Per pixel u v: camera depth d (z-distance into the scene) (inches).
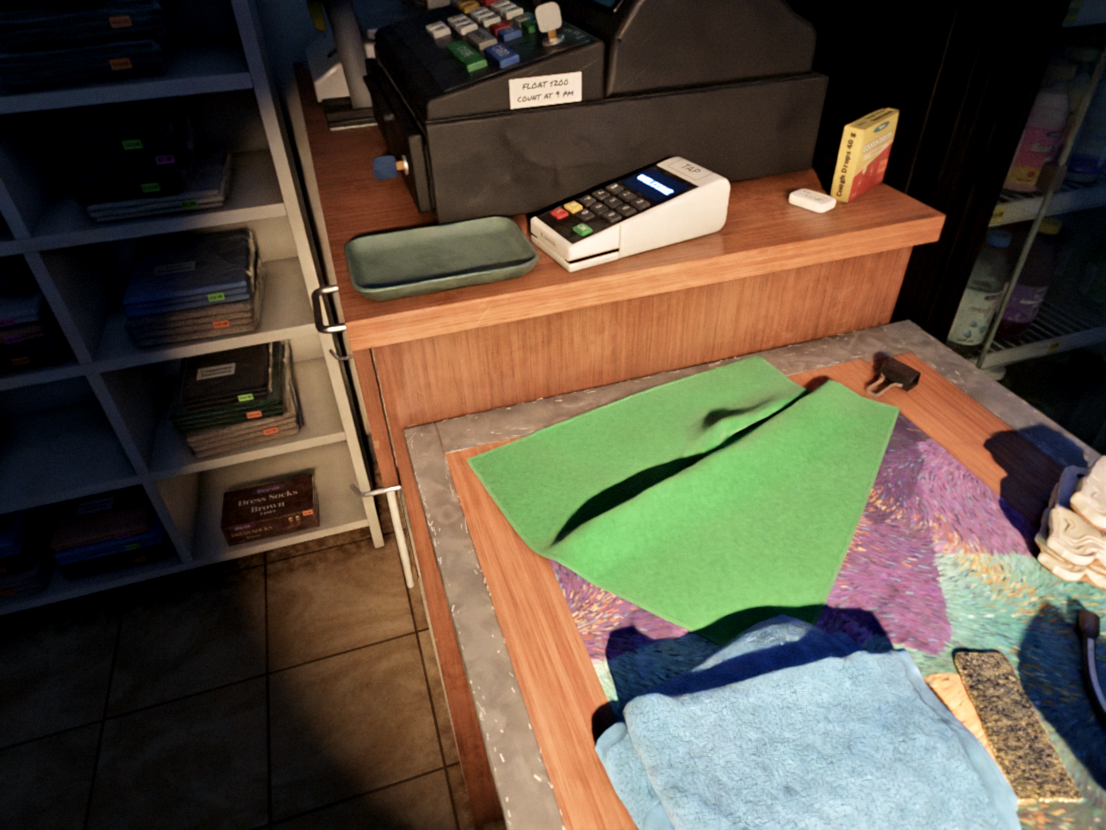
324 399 62.77
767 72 29.14
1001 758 16.61
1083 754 16.74
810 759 15.55
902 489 23.69
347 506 66.88
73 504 61.57
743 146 30.41
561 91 26.94
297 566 66.50
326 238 62.05
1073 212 57.98
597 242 25.34
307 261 49.97
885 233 28.13
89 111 46.22
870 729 16.00
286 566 66.54
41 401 62.29
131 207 45.06
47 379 49.14
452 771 51.29
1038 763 16.47
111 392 51.59
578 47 26.34
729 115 29.38
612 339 27.75
